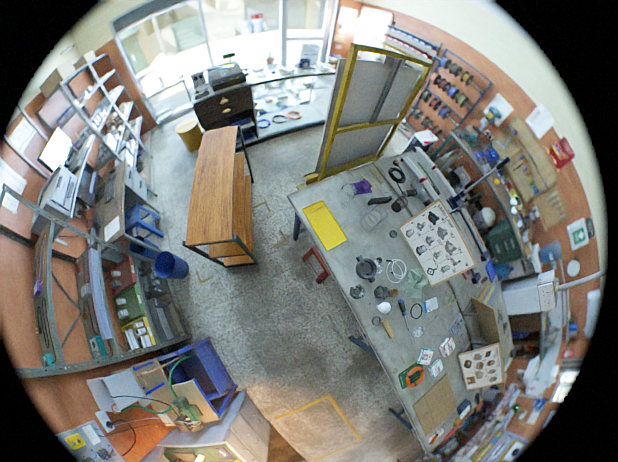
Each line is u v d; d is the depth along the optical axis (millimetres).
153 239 1733
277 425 1201
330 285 1697
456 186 2124
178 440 541
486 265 970
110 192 1070
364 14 1401
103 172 1245
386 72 622
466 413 517
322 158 1196
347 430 1186
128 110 1425
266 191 1980
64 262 562
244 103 1519
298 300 1639
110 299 961
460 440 726
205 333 1480
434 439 502
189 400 790
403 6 787
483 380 555
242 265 1683
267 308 1601
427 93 1700
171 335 1264
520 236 1091
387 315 853
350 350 1503
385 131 1183
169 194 1924
